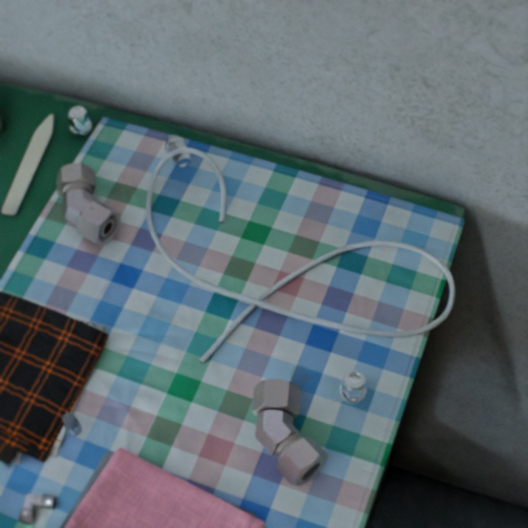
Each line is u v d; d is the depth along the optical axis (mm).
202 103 918
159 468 736
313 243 872
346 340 819
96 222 831
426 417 1383
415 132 851
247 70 853
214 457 756
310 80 837
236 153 927
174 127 944
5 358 779
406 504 1566
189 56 861
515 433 1329
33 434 745
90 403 776
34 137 927
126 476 732
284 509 735
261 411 750
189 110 935
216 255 861
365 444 768
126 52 885
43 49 921
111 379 789
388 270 860
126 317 822
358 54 787
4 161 914
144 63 891
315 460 721
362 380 760
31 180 899
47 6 858
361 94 831
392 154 890
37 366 777
